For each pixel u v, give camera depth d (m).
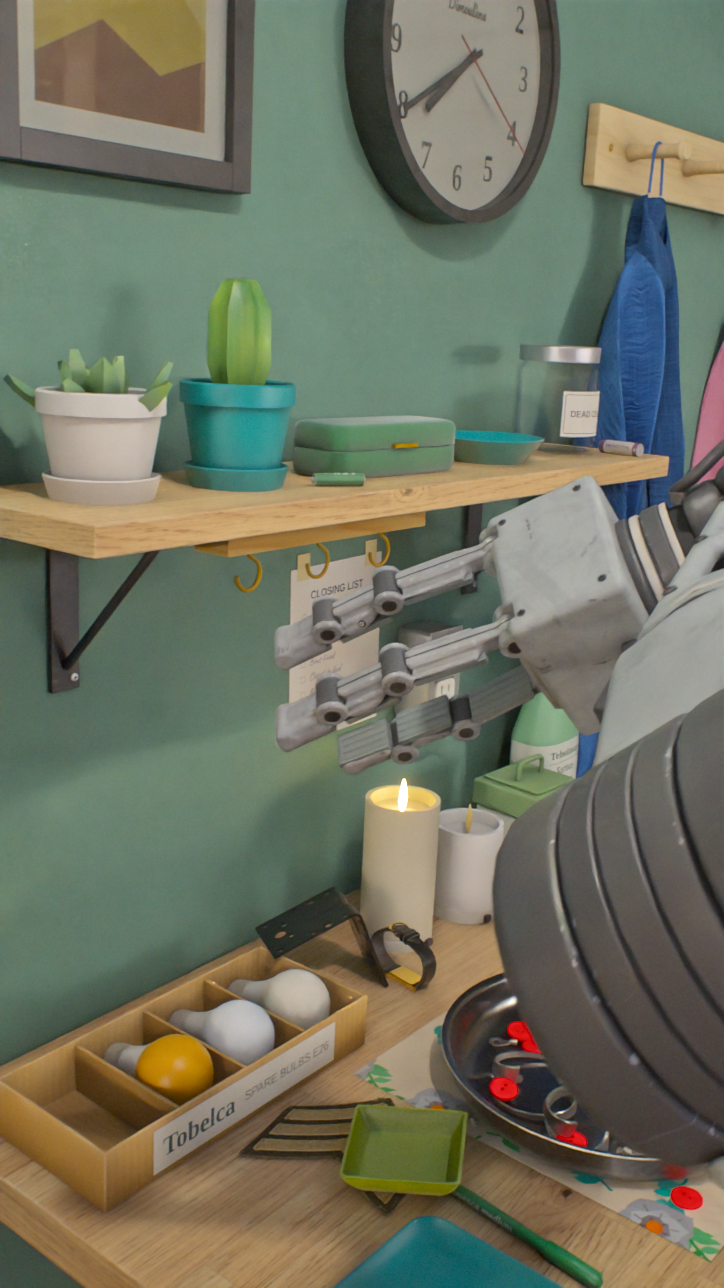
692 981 0.262
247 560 1.151
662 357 1.493
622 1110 0.280
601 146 1.453
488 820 1.347
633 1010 0.271
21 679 0.978
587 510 0.575
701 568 0.445
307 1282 0.817
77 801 1.047
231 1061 0.979
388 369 1.257
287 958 1.131
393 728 0.665
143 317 1.002
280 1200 0.891
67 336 0.949
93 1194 0.876
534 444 1.209
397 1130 0.956
